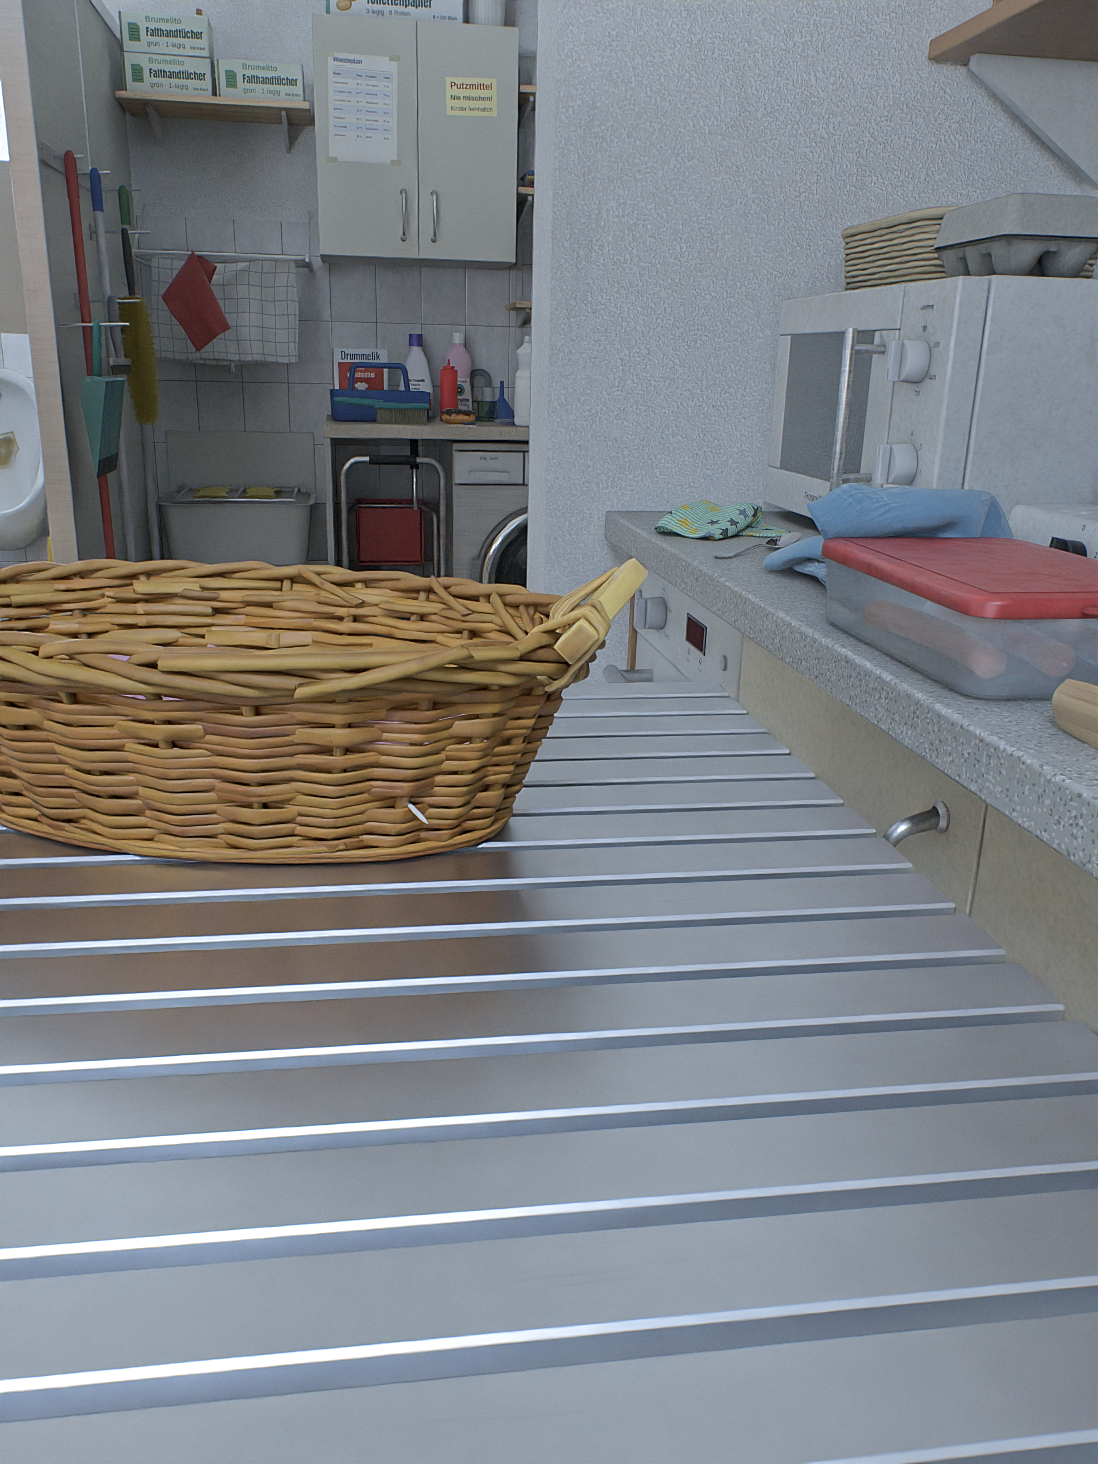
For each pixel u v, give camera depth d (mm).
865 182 1466
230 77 3386
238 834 507
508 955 441
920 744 697
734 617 1030
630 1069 371
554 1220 311
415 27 3356
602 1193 316
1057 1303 290
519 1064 373
